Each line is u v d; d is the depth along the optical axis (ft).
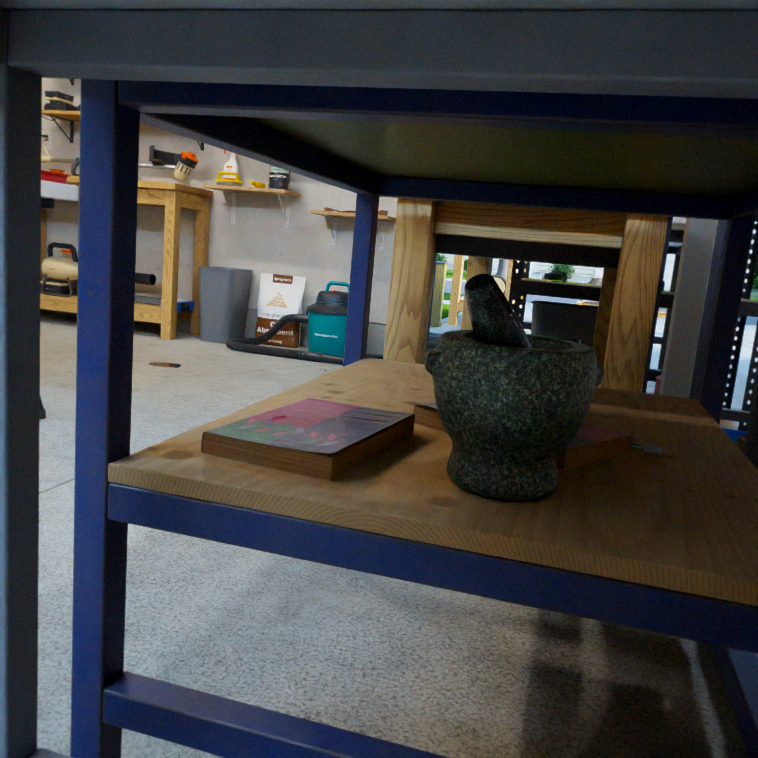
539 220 4.922
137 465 2.136
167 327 13.994
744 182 3.281
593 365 2.066
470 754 3.069
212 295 14.024
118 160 2.001
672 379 4.405
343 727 3.170
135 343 13.249
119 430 2.170
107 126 1.976
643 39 1.240
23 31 1.561
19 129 1.646
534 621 4.258
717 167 2.913
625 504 2.174
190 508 2.078
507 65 1.305
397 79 1.396
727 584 1.708
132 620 3.884
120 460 2.168
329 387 3.566
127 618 3.899
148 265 15.472
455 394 2.060
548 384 1.965
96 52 1.522
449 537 1.879
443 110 1.729
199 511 2.072
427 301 5.233
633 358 4.745
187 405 8.837
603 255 4.980
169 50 1.477
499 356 1.972
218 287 13.956
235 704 2.244
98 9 1.511
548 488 2.129
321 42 1.390
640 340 4.717
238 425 2.408
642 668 3.855
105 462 2.136
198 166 14.834
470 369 2.013
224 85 1.869
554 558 1.812
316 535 1.982
